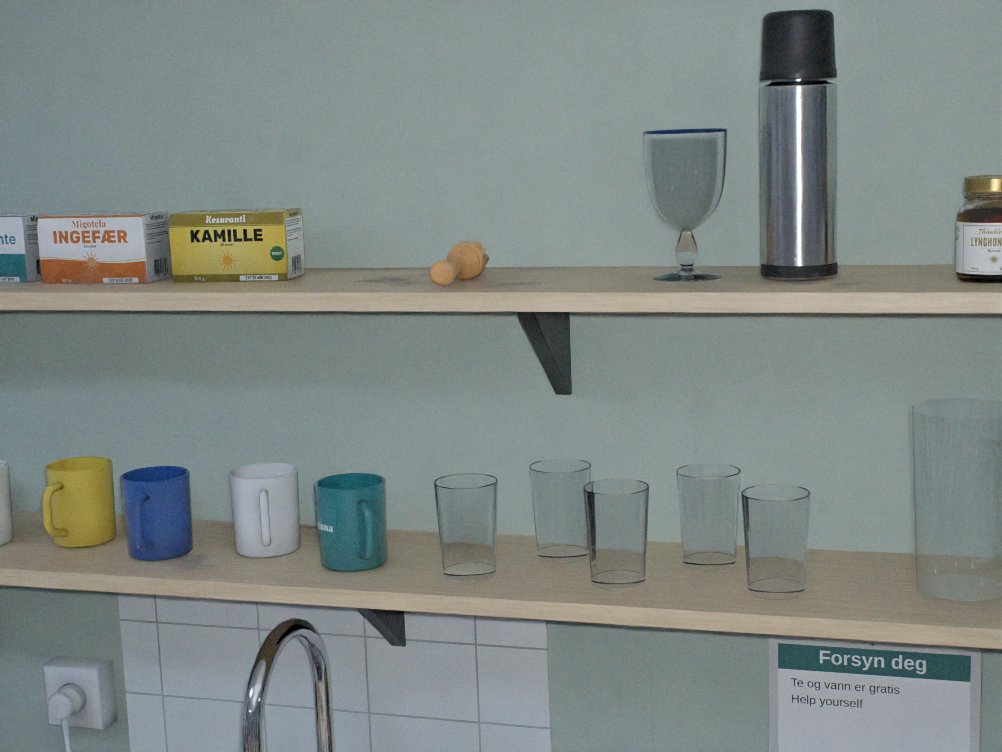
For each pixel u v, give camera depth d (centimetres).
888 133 164.7
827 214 154.1
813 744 177.7
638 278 162.8
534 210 177.5
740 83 168.3
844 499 172.9
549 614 159.8
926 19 161.6
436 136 179.4
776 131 153.1
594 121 173.7
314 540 185.7
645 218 173.9
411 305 158.3
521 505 184.3
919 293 143.4
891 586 160.4
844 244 168.0
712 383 175.0
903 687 173.4
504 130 176.9
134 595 201.9
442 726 192.1
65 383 199.9
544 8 173.1
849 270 162.9
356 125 182.1
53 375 200.2
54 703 200.6
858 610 153.4
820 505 173.8
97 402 199.0
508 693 188.6
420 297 157.9
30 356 200.7
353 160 182.9
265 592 169.1
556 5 172.7
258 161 186.5
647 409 177.7
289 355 189.8
